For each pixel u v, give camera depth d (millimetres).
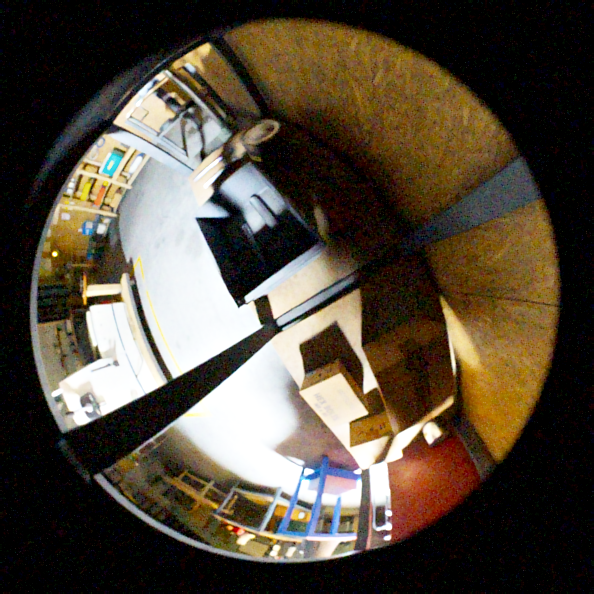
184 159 981
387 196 396
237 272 491
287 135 475
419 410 250
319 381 406
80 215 955
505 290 96
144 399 106
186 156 930
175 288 1002
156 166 1155
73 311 1034
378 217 418
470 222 115
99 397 408
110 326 807
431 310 381
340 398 382
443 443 260
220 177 571
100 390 450
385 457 303
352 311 461
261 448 905
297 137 465
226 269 440
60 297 1233
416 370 260
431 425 323
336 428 487
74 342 956
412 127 120
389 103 105
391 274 421
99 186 979
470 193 85
